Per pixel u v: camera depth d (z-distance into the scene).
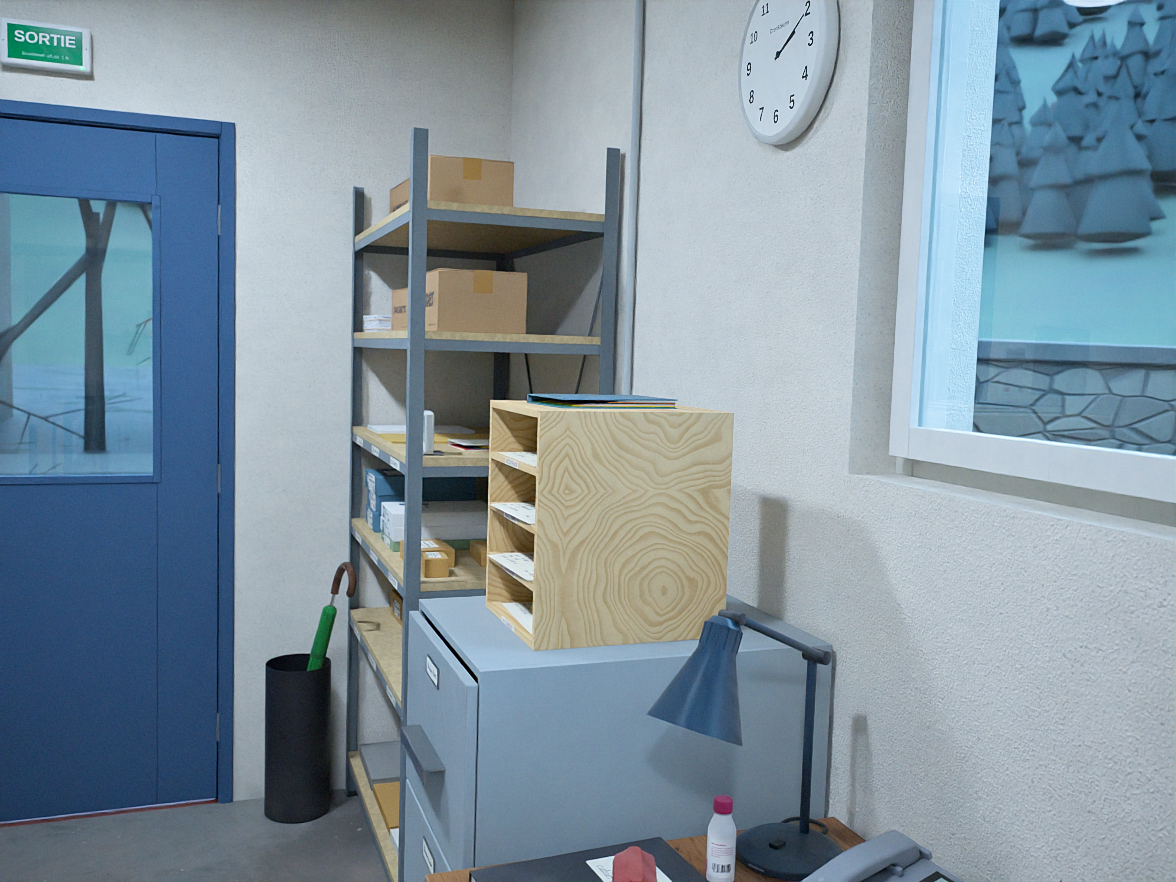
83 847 3.099
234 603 3.382
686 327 2.277
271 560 3.409
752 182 2.007
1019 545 1.355
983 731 1.418
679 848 1.606
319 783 3.321
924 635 1.532
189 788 3.397
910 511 1.562
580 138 2.909
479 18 3.483
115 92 3.136
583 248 2.886
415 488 2.497
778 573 1.916
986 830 1.413
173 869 2.985
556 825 1.590
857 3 1.689
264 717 3.446
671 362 2.349
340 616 3.501
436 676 1.705
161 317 3.244
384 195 3.428
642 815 1.639
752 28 1.942
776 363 1.923
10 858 3.023
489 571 1.898
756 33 1.928
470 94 3.495
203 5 3.197
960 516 1.460
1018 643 1.357
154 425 3.261
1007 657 1.376
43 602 3.203
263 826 3.264
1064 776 1.286
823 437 1.779
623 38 2.616
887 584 1.614
